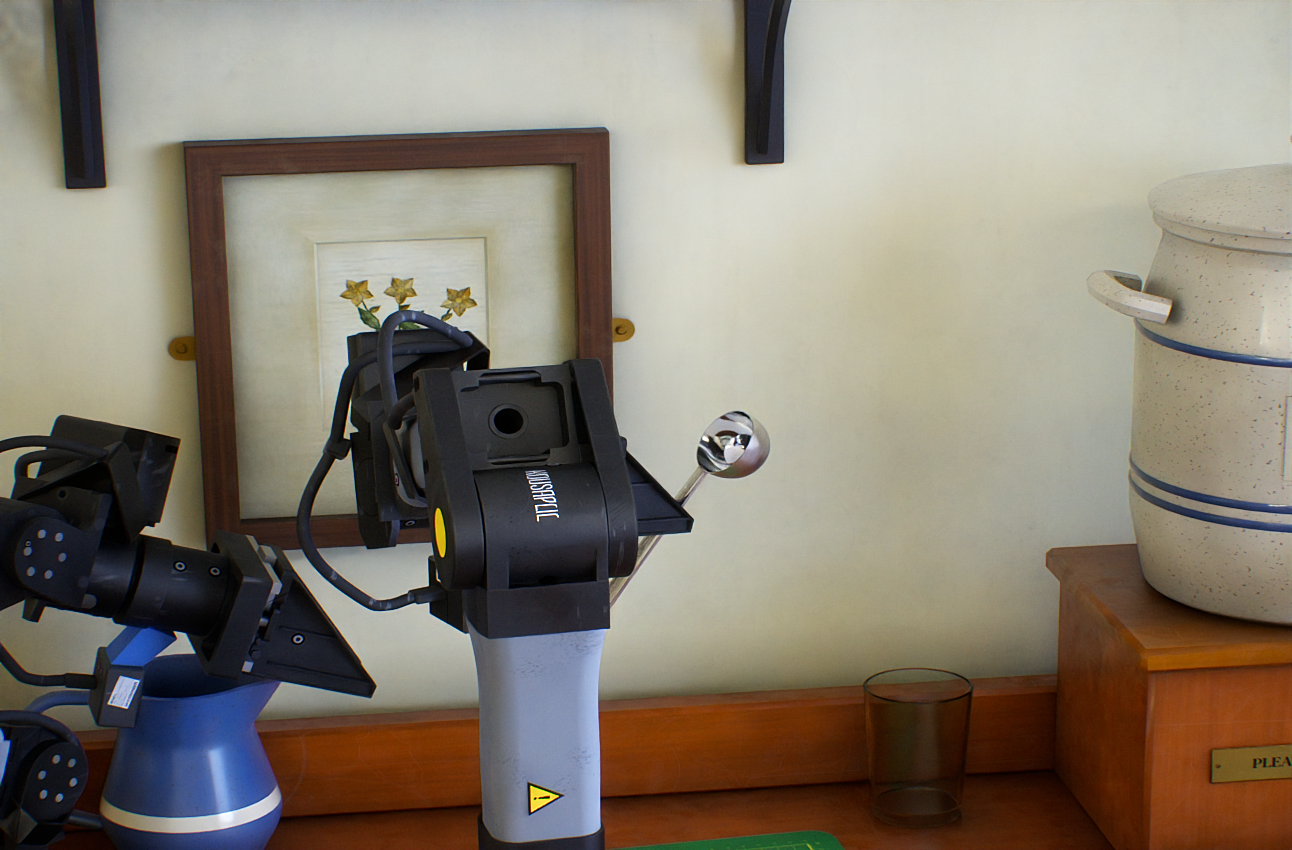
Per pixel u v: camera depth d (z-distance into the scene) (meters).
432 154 2.109
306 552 1.915
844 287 2.200
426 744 2.204
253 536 2.171
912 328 2.217
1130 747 2.091
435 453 1.579
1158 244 2.224
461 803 2.222
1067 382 2.246
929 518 2.262
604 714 2.219
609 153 2.127
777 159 2.158
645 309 2.185
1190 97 2.195
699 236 2.174
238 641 1.967
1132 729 2.084
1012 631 2.298
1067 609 2.217
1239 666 2.033
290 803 2.203
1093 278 2.067
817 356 2.213
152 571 1.964
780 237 2.183
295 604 1.998
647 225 2.167
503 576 1.565
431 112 2.122
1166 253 2.056
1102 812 2.163
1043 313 2.227
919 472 2.250
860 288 2.202
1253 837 2.087
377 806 2.213
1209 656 2.026
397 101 2.116
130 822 2.072
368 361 1.873
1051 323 2.230
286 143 2.094
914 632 2.287
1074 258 2.218
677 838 2.172
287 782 2.198
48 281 2.119
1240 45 2.189
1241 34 2.187
